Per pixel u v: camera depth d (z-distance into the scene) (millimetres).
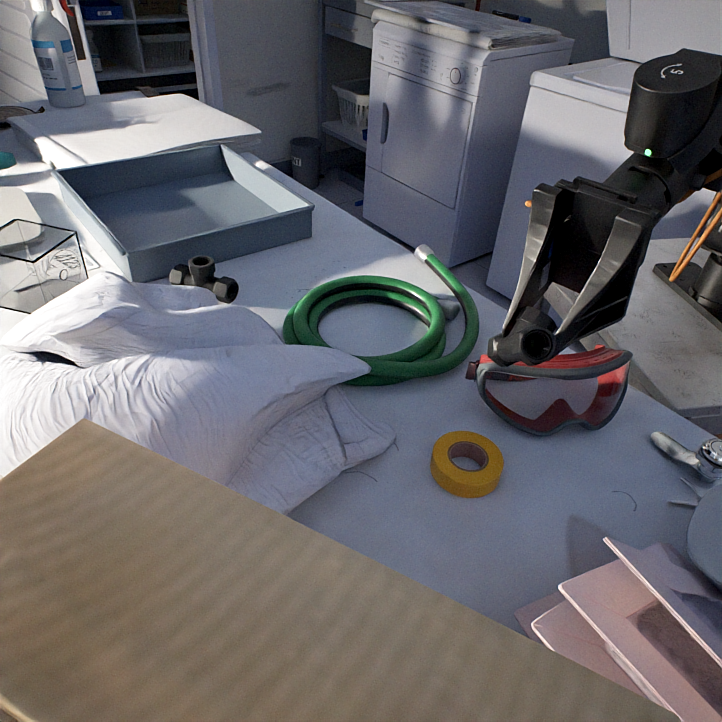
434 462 514
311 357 471
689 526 443
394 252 853
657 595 318
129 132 1065
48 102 1291
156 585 161
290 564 168
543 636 365
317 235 881
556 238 484
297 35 2842
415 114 2325
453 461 541
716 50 1795
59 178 861
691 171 490
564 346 474
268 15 2707
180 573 164
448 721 139
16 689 140
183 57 4671
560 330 458
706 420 676
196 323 475
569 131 1866
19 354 496
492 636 155
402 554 462
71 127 1065
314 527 477
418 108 2301
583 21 3095
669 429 591
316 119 3150
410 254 851
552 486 525
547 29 2139
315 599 161
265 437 461
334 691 143
